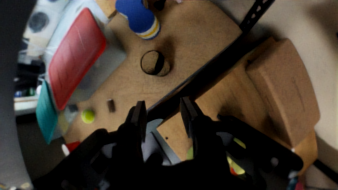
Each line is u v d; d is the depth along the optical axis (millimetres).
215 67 812
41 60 1476
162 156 616
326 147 122
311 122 122
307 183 231
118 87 440
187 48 365
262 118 223
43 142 461
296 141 135
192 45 361
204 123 69
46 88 375
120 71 435
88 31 281
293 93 141
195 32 356
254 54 225
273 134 212
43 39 1375
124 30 427
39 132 471
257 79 191
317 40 98
